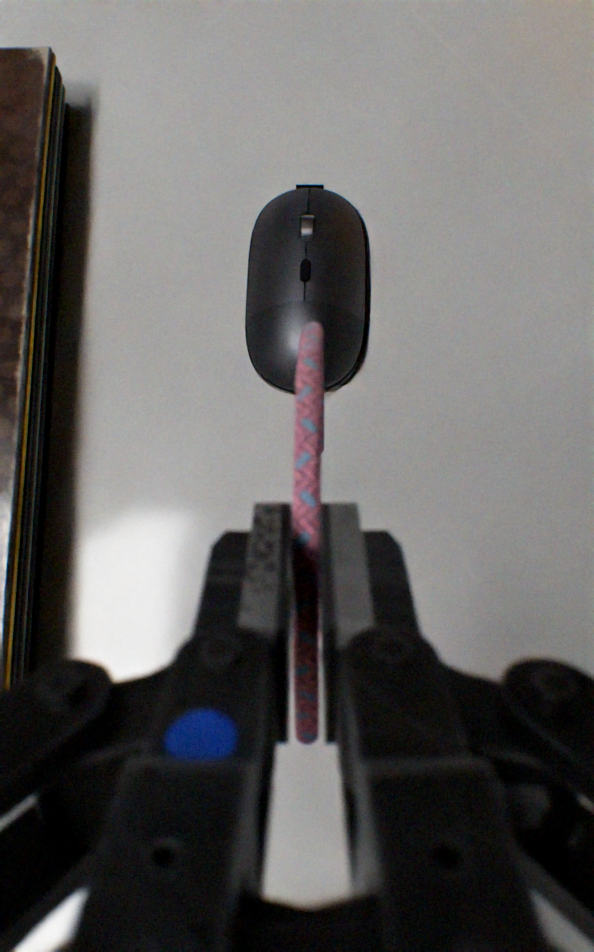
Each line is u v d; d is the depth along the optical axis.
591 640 0.296
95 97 0.391
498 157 0.369
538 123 0.375
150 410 0.334
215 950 0.053
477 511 0.314
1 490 0.280
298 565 0.124
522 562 0.306
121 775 0.067
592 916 0.078
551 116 0.376
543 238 0.354
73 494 0.323
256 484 0.321
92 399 0.337
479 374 0.333
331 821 0.279
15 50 0.347
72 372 0.341
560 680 0.083
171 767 0.068
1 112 0.335
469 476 0.318
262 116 0.382
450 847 0.061
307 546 0.122
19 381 0.294
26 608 0.290
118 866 0.059
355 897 0.063
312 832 0.278
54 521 0.319
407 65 0.389
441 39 0.394
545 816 0.083
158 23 0.406
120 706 0.088
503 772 0.082
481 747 0.082
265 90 0.388
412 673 0.086
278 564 0.109
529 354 0.335
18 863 0.085
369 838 0.066
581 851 0.086
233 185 0.370
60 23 0.409
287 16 0.404
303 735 0.144
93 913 0.055
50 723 0.080
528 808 0.083
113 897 0.056
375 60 0.391
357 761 0.075
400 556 0.117
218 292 0.351
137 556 0.313
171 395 0.336
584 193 0.361
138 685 0.092
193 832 0.062
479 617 0.300
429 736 0.077
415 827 0.062
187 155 0.377
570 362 0.333
